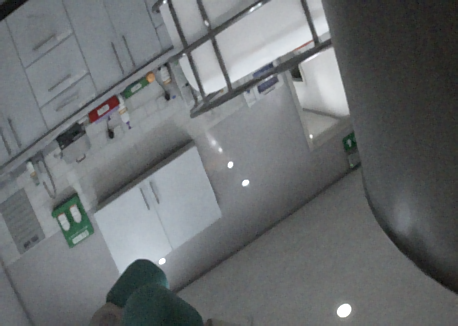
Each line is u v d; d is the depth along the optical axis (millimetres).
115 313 134
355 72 136
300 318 2440
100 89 2708
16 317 3218
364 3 112
